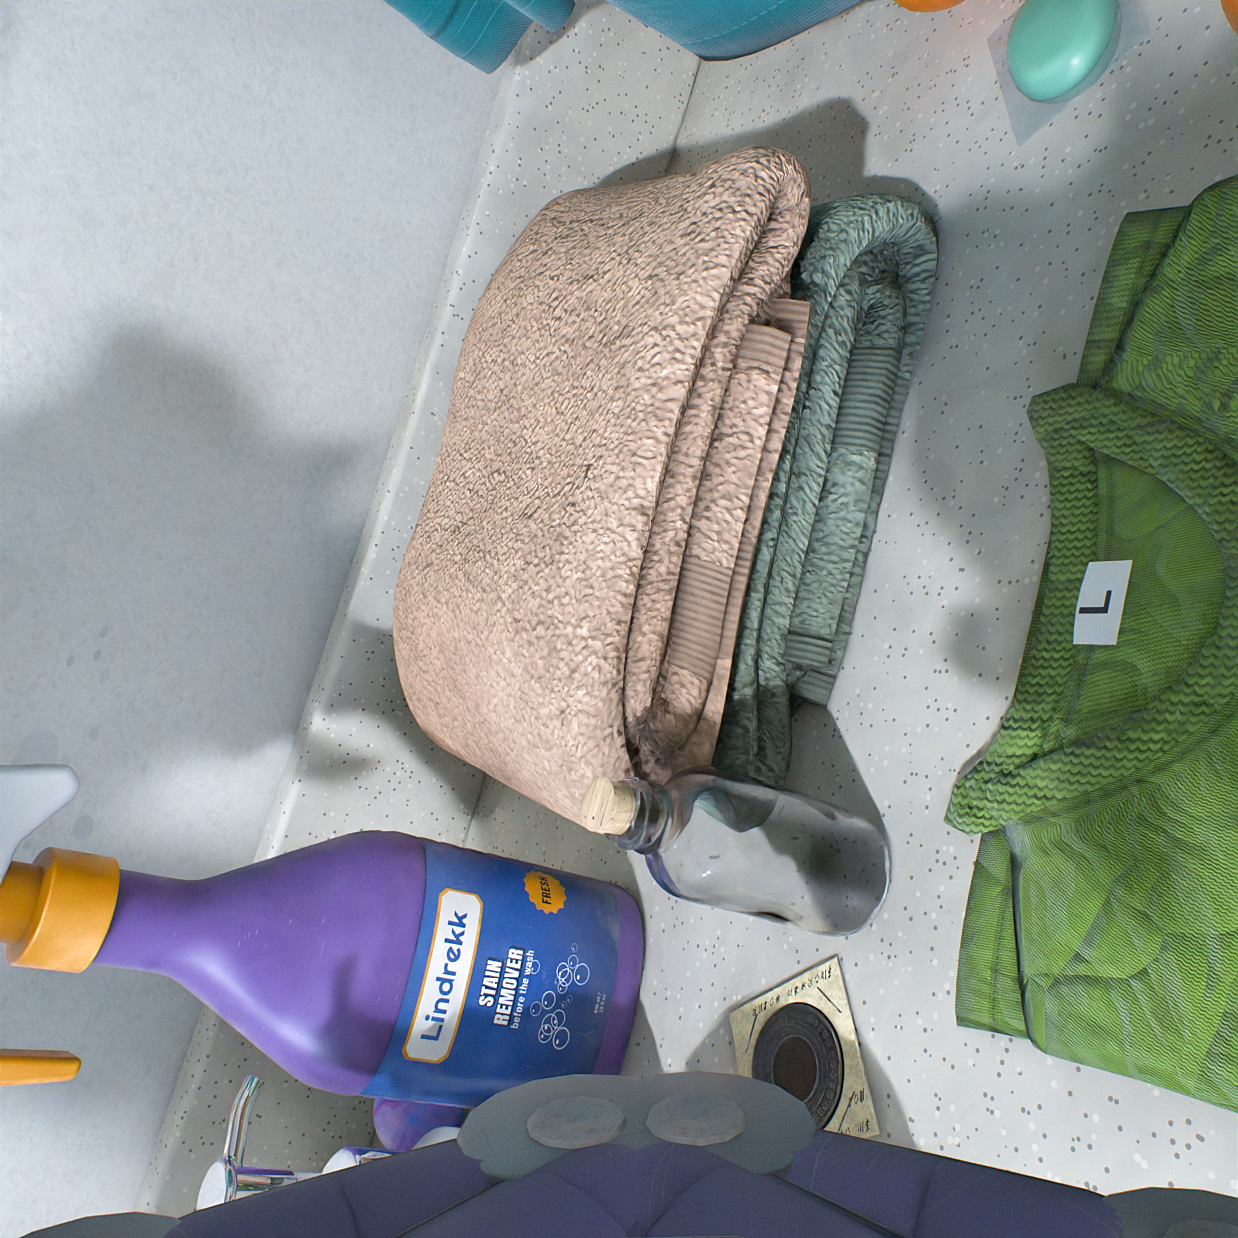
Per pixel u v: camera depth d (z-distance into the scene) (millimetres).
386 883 431
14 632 523
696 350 408
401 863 437
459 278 595
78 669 536
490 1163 113
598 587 407
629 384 417
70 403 529
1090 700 364
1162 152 413
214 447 559
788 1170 111
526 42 607
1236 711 330
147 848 555
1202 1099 305
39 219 520
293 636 583
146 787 553
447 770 606
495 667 445
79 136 526
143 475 545
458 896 444
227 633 567
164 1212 551
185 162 547
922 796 408
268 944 411
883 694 433
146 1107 564
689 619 414
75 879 386
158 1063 565
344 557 593
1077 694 368
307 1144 582
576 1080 128
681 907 481
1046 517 403
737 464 415
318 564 587
